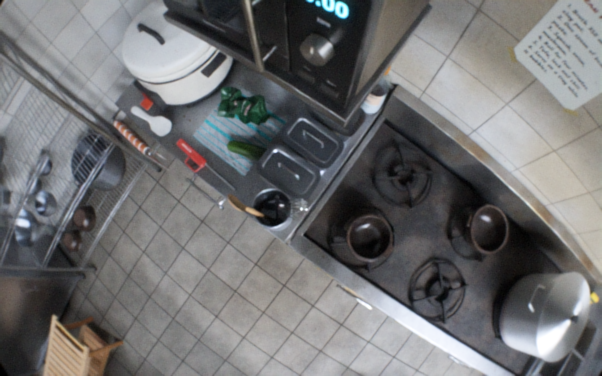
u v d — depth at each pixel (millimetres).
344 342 1668
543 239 941
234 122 1035
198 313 1700
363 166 1099
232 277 1749
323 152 913
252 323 1692
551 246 927
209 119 1039
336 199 1074
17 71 603
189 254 1774
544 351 649
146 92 919
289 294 1730
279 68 546
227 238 1796
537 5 385
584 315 656
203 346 1655
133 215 1819
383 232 972
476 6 506
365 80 497
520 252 1027
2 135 957
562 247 867
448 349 920
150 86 883
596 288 854
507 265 1018
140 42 797
